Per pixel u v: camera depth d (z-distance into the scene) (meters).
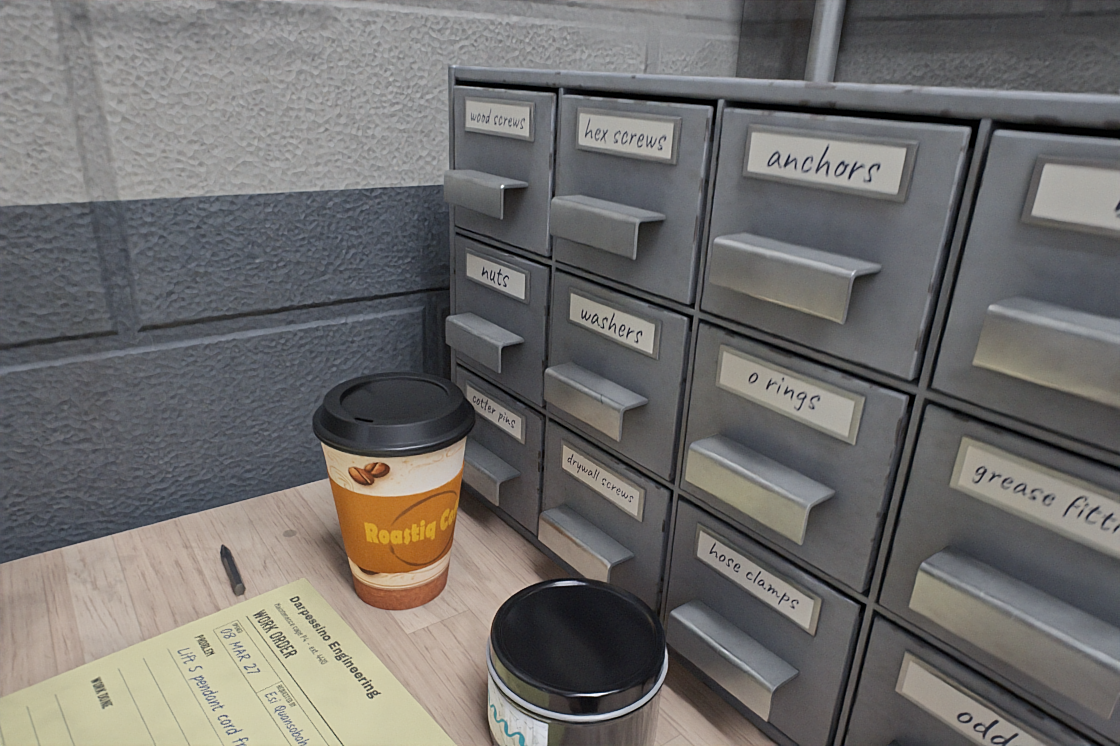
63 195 0.424
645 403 0.368
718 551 0.349
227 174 0.469
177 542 0.473
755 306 0.307
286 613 0.416
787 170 0.281
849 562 0.295
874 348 0.269
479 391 0.495
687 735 0.352
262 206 0.487
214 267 0.482
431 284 0.576
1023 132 0.242
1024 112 0.219
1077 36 0.471
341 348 0.551
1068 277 0.217
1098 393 0.201
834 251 0.274
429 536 0.407
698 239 0.326
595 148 0.361
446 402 0.400
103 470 0.483
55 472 0.468
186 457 0.511
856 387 0.278
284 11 0.458
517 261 0.433
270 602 0.424
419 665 0.386
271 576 0.446
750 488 0.304
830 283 0.257
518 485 0.482
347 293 0.540
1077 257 0.214
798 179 0.278
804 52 0.626
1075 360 0.204
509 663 0.314
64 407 0.459
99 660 0.378
